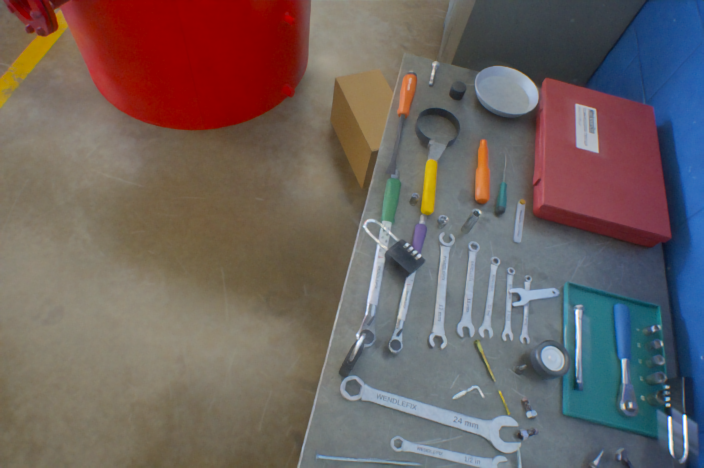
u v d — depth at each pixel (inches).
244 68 70.70
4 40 83.64
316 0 98.35
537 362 29.32
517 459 27.95
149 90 70.68
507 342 31.48
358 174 75.73
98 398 57.00
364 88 73.38
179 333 61.98
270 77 76.06
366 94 72.80
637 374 31.20
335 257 69.93
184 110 74.09
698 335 31.93
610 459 28.50
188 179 73.63
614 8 52.37
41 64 81.80
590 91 41.59
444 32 89.24
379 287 31.48
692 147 37.59
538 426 29.02
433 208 35.11
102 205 69.77
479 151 38.40
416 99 41.43
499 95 42.21
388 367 29.80
